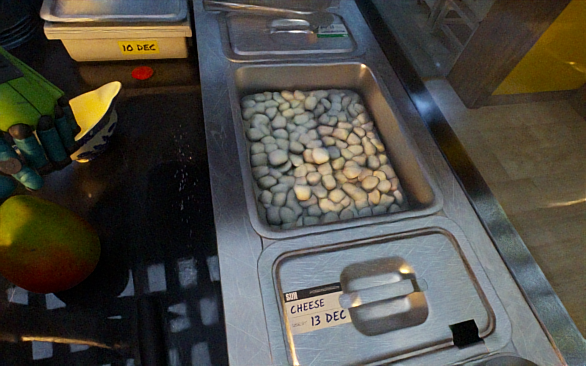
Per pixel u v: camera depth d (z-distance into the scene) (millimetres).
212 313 425
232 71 496
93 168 521
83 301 413
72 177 507
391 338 311
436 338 317
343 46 569
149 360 363
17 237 327
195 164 551
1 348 374
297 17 575
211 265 460
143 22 620
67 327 395
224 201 374
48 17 564
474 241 388
